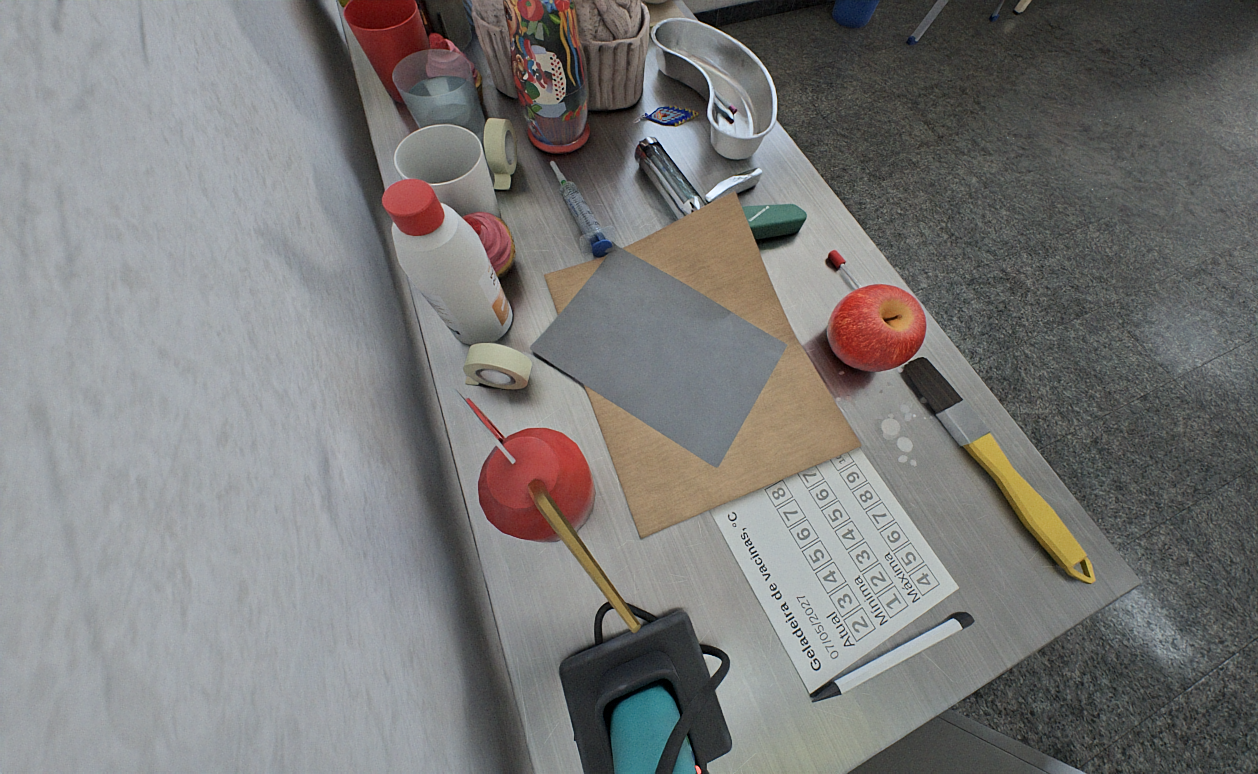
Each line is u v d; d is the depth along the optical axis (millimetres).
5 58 146
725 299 427
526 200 483
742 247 422
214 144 248
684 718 197
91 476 125
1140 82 2073
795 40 2093
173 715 123
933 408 399
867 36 2132
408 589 276
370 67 564
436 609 303
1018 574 346
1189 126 1952
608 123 540
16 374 117
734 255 424
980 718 1020
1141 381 1407
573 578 331
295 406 231
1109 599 341
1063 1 2343
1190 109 2003
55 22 172
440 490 396
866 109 1906
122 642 118
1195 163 1852
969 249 1604
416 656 256
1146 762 999
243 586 161
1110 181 1784
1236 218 1728
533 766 285
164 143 207
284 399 225
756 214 454
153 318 165
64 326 133
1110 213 1710
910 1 2279
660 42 576
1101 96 2015
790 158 528
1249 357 1462
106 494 128
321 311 299
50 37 167
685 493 356
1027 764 361
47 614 105
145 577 130
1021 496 358
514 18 391
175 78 235
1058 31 2222
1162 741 1017
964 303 1504
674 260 434
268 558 177
